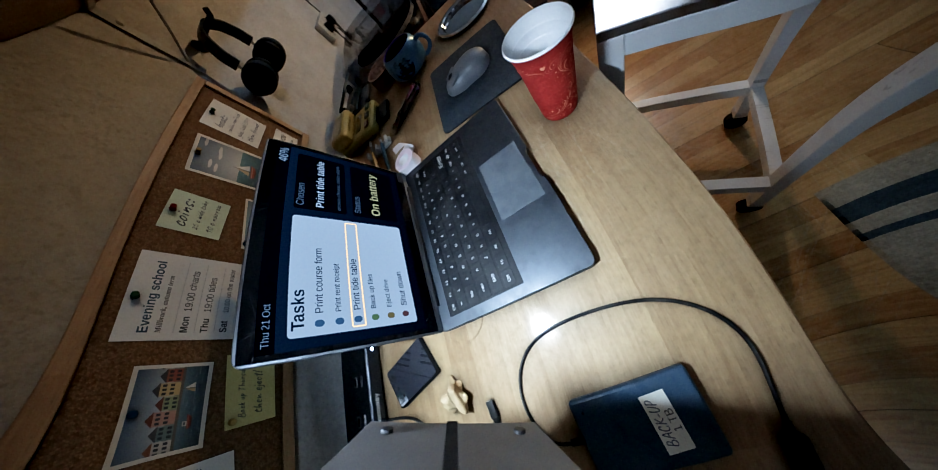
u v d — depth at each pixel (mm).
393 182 406
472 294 300
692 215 199
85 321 198
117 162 268
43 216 205
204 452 234
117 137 275
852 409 120
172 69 365
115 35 309
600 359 218
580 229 255
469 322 302
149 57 339
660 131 849
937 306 415
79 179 234
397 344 375
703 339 178
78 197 229
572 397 224
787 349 145
